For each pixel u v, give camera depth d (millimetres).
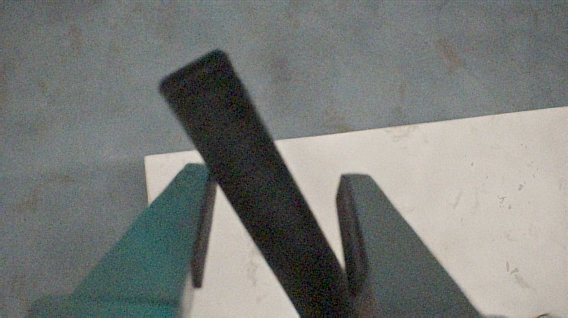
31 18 1180
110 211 1090
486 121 463
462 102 1313
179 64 1210
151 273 83
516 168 455
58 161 1101
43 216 1065
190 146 1159
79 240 1064
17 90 1128
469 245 427
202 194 103
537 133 469
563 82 1384
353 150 433
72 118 1132
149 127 1155
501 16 1410
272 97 1227
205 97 87
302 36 1287
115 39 1200
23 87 1132
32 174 1084
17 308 1009
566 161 466
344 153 431
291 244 101
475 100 1321
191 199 101
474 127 459
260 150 94
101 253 1064
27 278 1027
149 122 1159
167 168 402
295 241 101
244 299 385
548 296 426
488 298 417
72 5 1206
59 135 1116
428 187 435
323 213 413
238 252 393
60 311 73
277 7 1298
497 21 1403
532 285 427
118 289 80
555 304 426
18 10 1180
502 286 422
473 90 1328
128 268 84
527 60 1384
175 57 1213
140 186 1116
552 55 1403
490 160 453
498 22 1403
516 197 447
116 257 85
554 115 477
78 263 1051
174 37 1227
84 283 80
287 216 100
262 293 388
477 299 415
